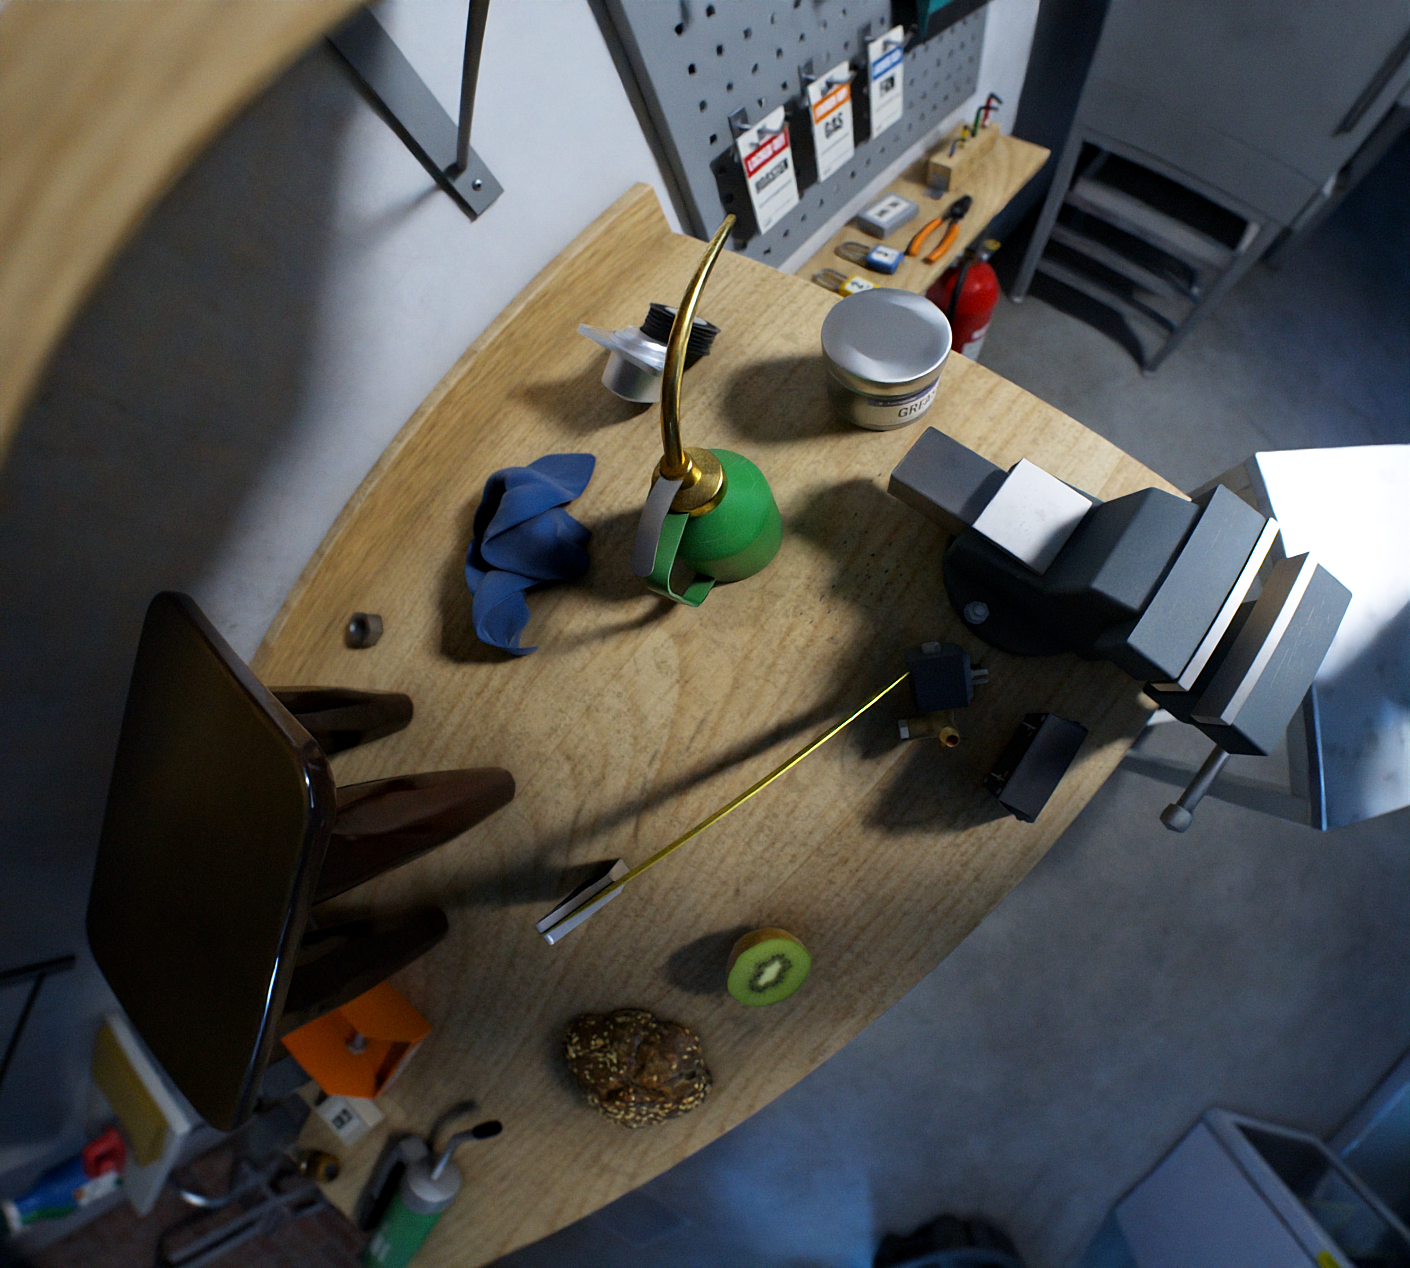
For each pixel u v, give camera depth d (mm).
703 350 377
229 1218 775
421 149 245
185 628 201
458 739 398
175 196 163
